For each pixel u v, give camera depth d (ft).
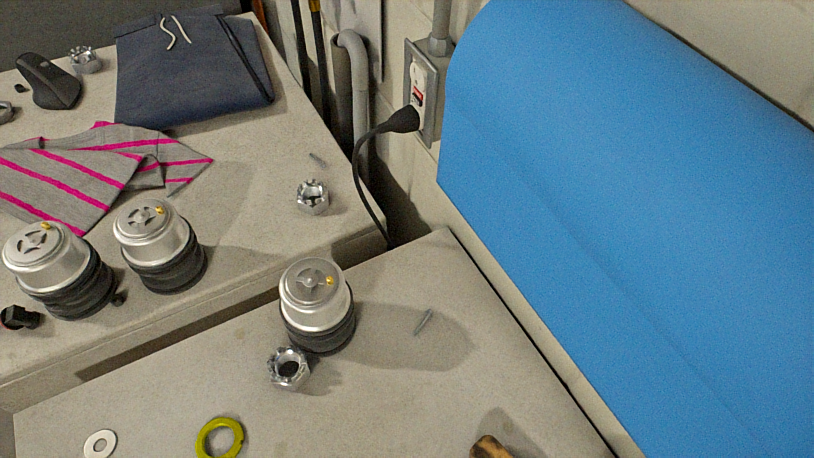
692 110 0.703
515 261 1.045
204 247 2.395
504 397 2.007
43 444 1.851
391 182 3.106
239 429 1.879
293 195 2.606
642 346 0.779
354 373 2.047
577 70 0.794
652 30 0.822
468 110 0.979
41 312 2.168
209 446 1.864
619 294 0.781
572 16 0.840
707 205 0.651
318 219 2.516
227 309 2.429
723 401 0.668
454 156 1.116
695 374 0.698
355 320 2.171
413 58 1.821
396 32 2.247
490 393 2.015
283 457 1.849
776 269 0.596
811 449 0.576
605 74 0.771
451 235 2.482
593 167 0.756
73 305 2.106
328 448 1.872
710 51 0.994
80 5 3.625
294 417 1.936
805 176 0.625
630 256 0.727
